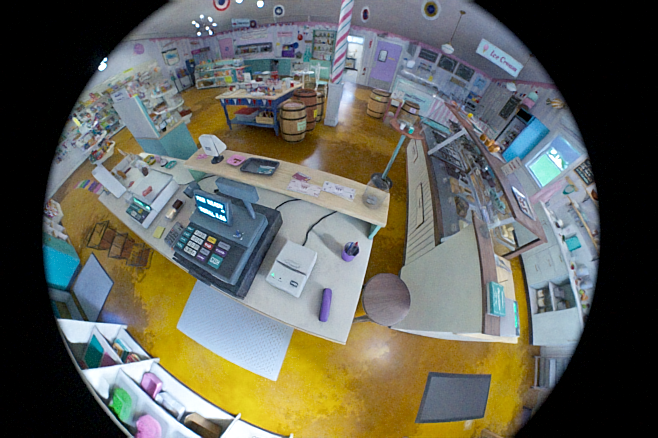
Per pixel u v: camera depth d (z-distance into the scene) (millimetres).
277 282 595
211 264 554
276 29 4149
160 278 1421
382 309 853
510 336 583
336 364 1258
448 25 1691
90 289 1100
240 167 762
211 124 3077
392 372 1227
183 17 1950
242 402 992
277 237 812
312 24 3829
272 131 2899
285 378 1160
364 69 5027
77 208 1659
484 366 1179
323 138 2863
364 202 733
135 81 3068
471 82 3680
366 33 3745
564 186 1312
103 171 643
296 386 1132
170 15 1583
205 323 1289
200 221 624
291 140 2628
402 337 1399
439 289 930
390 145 3011
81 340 524
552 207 1589
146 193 728
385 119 3731
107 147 2386
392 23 2692
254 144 2647
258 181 744
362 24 3349
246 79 2151
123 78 2557
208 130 2929
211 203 576
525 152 2214
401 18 2232
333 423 969
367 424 964
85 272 1175
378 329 1435
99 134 2004
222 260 572
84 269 1194
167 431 454
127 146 2773
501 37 1071
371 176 2420
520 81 1971
